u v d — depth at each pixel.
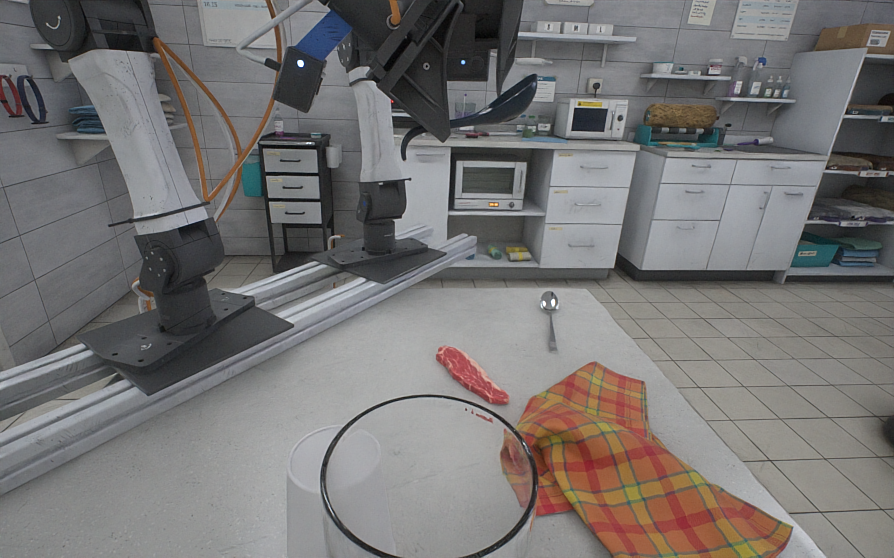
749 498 0.446
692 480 0.427
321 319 0.716
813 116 2.813
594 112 2.901
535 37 2.651
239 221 3.117
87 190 2.269
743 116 3.086
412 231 1.080
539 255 2.892
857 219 2.916
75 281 2.187
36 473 0.439
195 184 3.000
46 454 0.448
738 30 2.866
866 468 1.550
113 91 0.482
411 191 2.645
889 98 3.016
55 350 2.047
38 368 0.537
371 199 0.822
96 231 2.336
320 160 2.549
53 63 2.020
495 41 0.528
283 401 0.558
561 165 2.649
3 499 0.418
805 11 2.857
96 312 2.338
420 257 0.904
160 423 0.516
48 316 2.021
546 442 0.480
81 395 1.768
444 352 0.654
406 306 0.806
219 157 2.945
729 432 1.693
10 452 0.419
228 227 3.127
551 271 2.989
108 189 2.431
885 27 2.547
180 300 0.571
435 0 0.384
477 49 0.540
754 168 2.702
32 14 0.458
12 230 1.834
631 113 3.024
